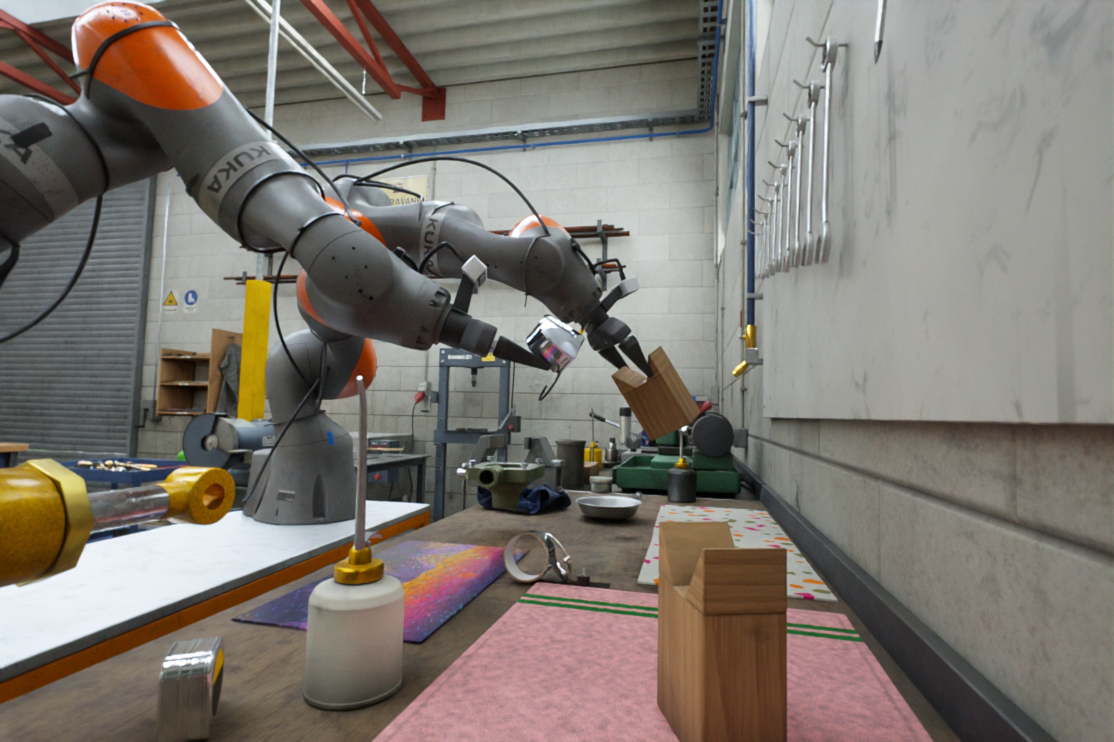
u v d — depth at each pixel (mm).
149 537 1070
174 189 6495
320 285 681
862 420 733
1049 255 321
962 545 462
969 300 412
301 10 4816
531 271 944
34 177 629
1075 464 328
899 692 494
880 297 606
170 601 727
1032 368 336
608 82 5436
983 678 416
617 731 415
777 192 1197
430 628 605
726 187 4625
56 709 435
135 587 779
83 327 6579
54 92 5200
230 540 1062
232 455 2090
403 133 5890
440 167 5768
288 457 1253
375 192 1078
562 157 5485
